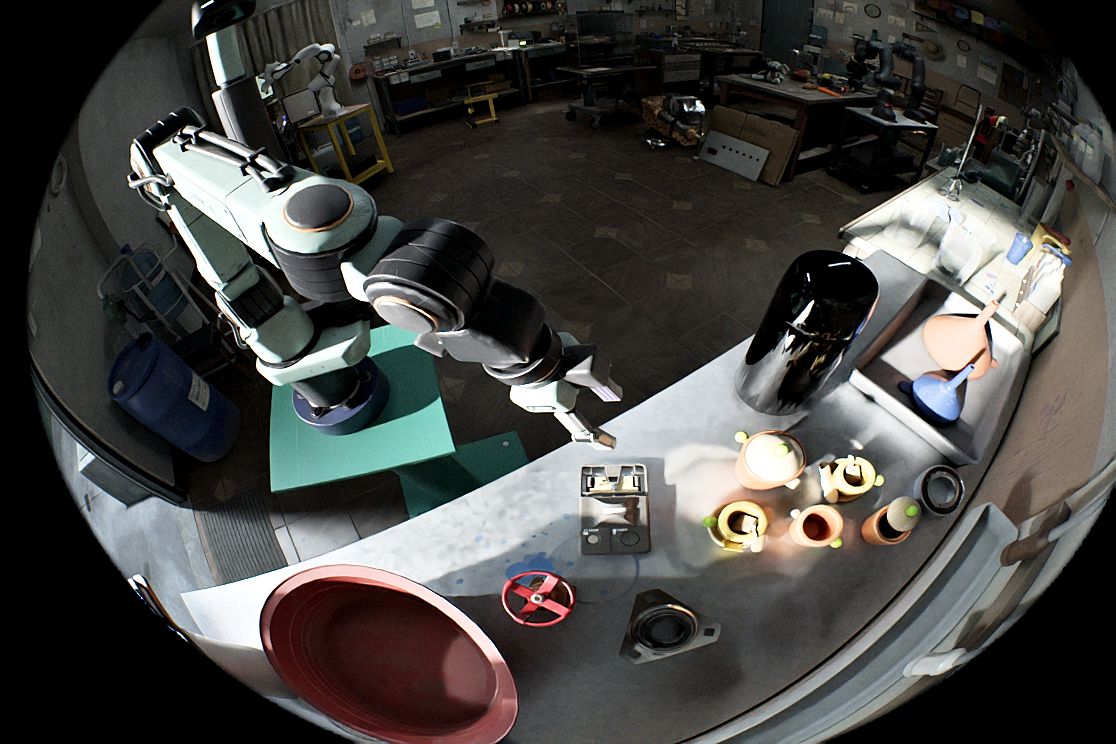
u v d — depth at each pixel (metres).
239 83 0.255
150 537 0.821
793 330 0.382
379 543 0.388
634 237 2.258
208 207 0.165
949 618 0.148
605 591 0.352
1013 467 0.320
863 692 0.117
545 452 1.348
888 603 0.295
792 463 0.377
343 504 1.173
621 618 0.326
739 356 0.584
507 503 0.436
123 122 1.154
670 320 1.784
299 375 0.481
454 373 1.614
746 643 0.286
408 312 0.157
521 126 3.865
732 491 0.433
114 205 1.076
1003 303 0.642
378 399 0.605
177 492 1.022
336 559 0.364
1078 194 0.602
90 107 0.490
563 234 2.308
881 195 2.665
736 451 0.473
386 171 3.254
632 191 2.664
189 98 2.470
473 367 1.634
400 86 4.050
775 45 5.393
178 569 0.759
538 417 1.454
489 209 2.572
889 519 0.333
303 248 0.139
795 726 0.105
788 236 2.236
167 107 1.950
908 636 0.154
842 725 0.069
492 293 0.197
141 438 0.955
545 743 0.182
